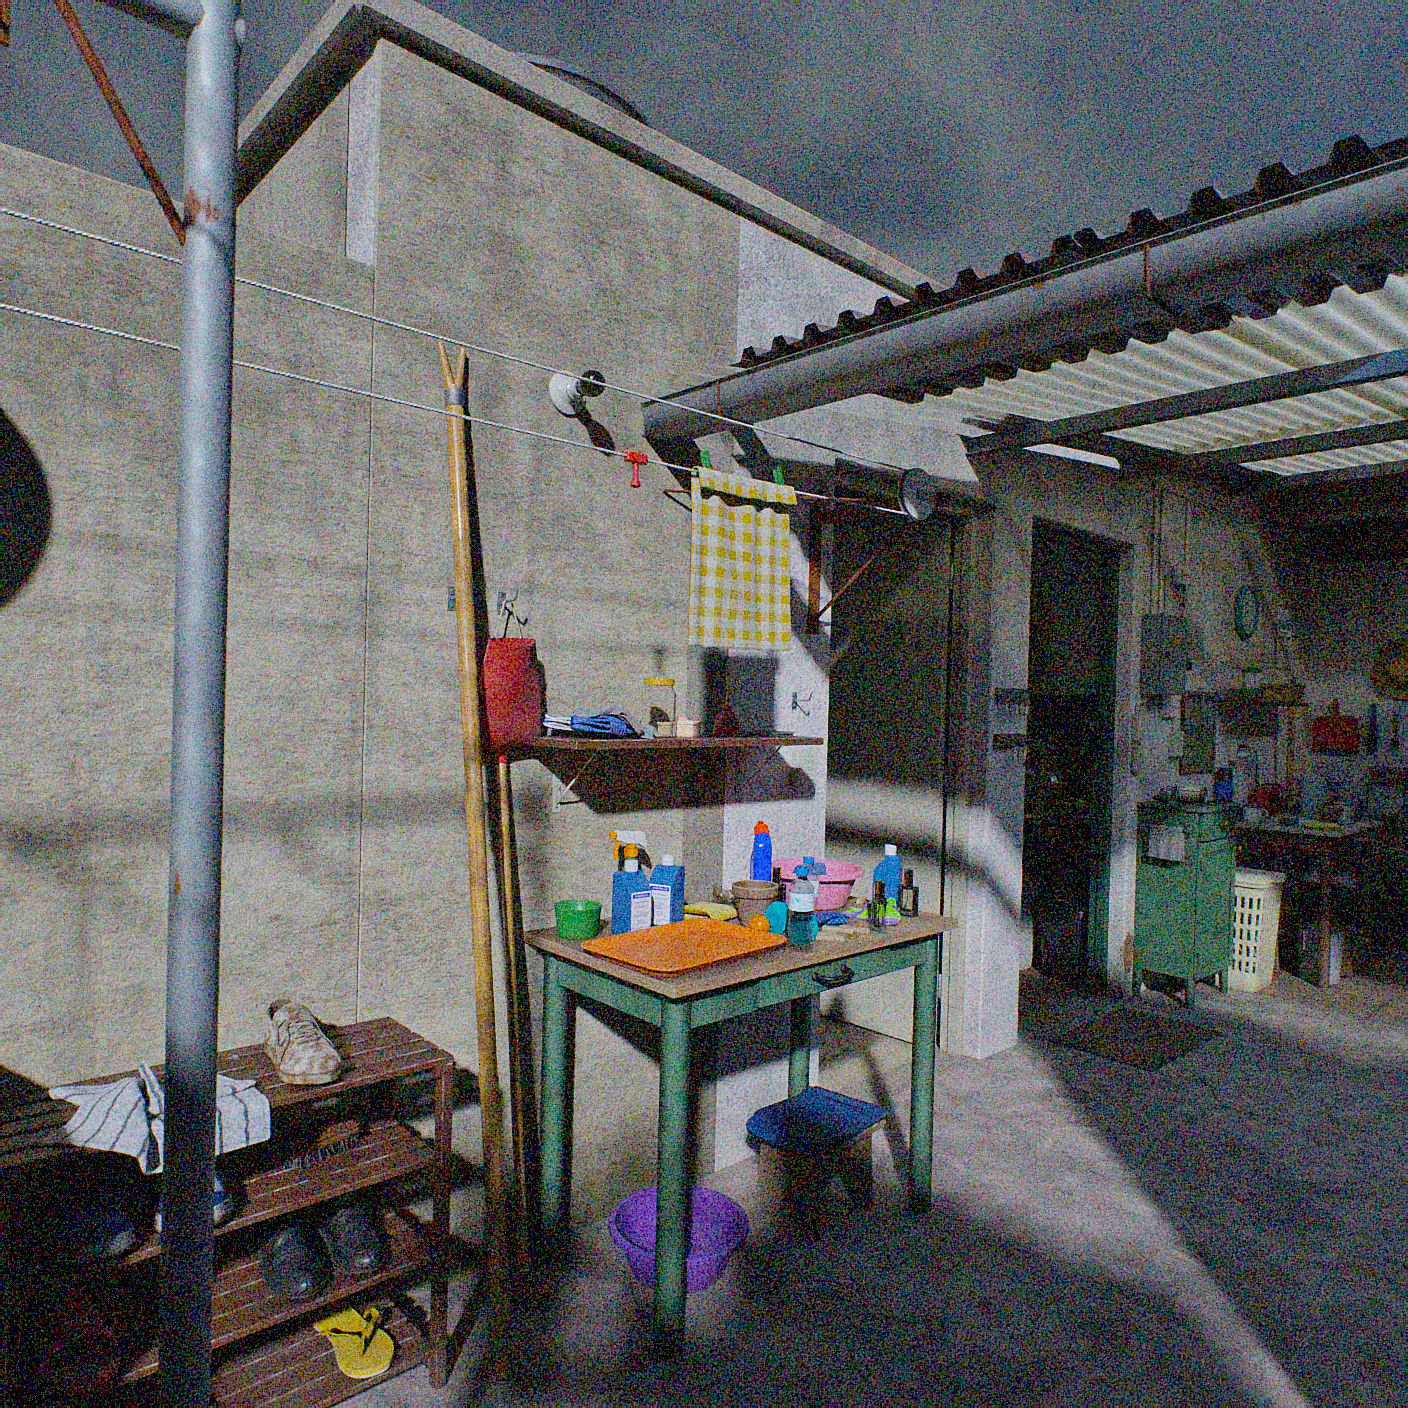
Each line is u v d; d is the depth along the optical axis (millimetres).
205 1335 839
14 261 1552
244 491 1794
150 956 1708
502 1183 1878
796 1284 2150
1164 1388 1851
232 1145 1531
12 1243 1470
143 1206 1584
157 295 1690
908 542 3708
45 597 1591
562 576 2270
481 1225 2167
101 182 1629
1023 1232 2388
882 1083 3300
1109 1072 3455
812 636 2869
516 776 2200
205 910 828
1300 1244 2367
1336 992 4531
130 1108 1471
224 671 841
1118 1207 2520
